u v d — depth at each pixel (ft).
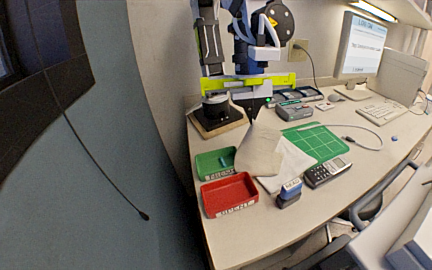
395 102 2.419
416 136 1.663
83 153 0.513
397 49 3.615
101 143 0.690
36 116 0.255
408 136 1.663
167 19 1.434
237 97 0.929
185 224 2.019
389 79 2.564
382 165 1.278
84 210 0.409
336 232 2.759
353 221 0.775
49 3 0.264
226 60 2.008
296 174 1.184
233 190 1.084
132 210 0.824
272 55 0.645
